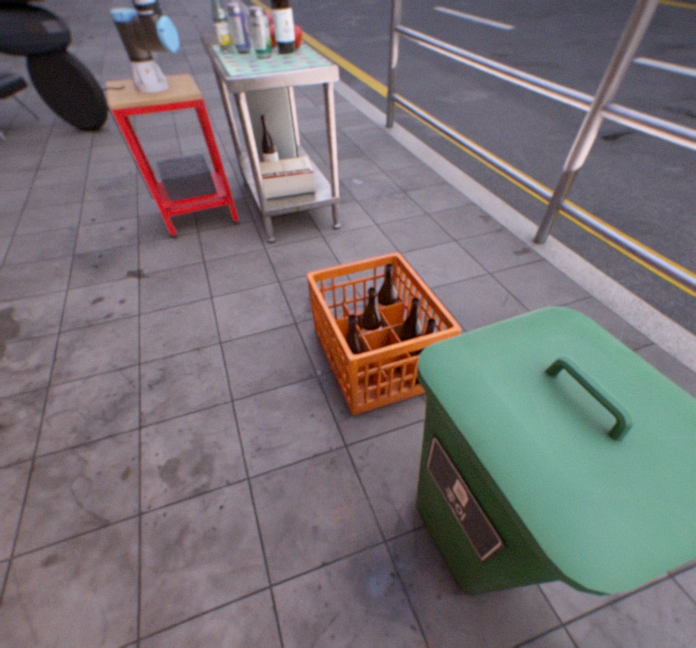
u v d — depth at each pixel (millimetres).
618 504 371
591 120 1318
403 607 810
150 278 1617
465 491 549
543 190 1603
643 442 411
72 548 912
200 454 1064
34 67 2502
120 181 2249
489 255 1651
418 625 789
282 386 1212
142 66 1434
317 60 1368
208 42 1608
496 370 483
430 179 2157
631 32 1148
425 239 1750
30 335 1404
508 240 1723
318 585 843
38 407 1189
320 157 2411
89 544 917
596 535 357
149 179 1599
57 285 1600
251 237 1809
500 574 548
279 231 1837
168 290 1559
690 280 1184
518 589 826
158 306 1494
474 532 577
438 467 631
